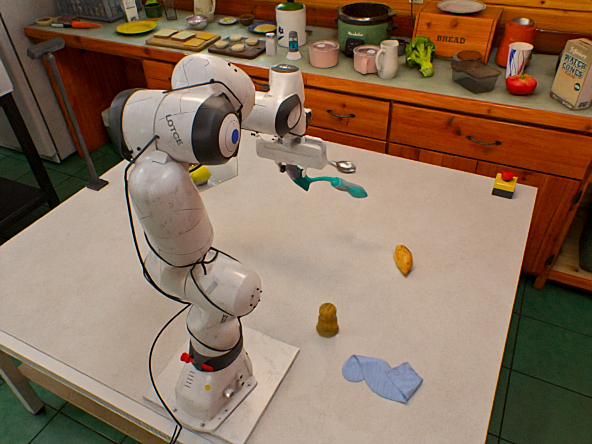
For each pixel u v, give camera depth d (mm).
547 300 2225
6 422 1858
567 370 1942
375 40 2166
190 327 1001
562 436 1738
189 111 710
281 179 1831
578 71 1700
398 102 2034
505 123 1863
